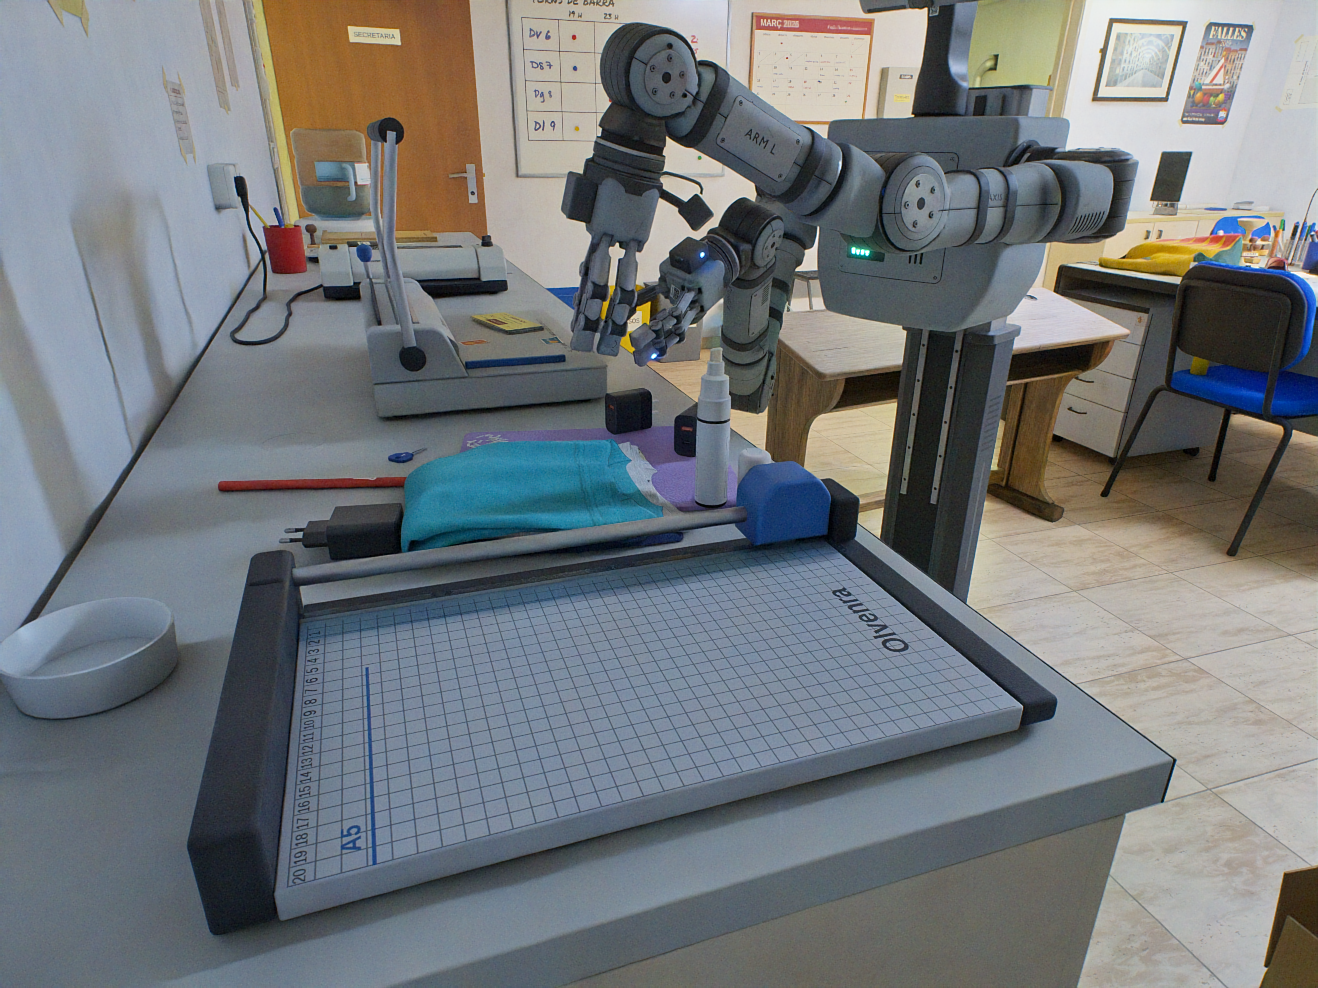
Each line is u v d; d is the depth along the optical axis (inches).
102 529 26.85
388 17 150.14
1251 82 229.02
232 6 95.67
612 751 16.15
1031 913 17.80
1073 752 17.50
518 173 174.93
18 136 26.60
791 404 93.29
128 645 20.55
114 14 41.09
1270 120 228.24
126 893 14.12
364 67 151.58
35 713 18.12
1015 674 18.67
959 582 59.32
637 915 13.81
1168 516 115.01
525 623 20.37
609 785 15.30
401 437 35.31
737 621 20.54
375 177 46.35
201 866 12.53
